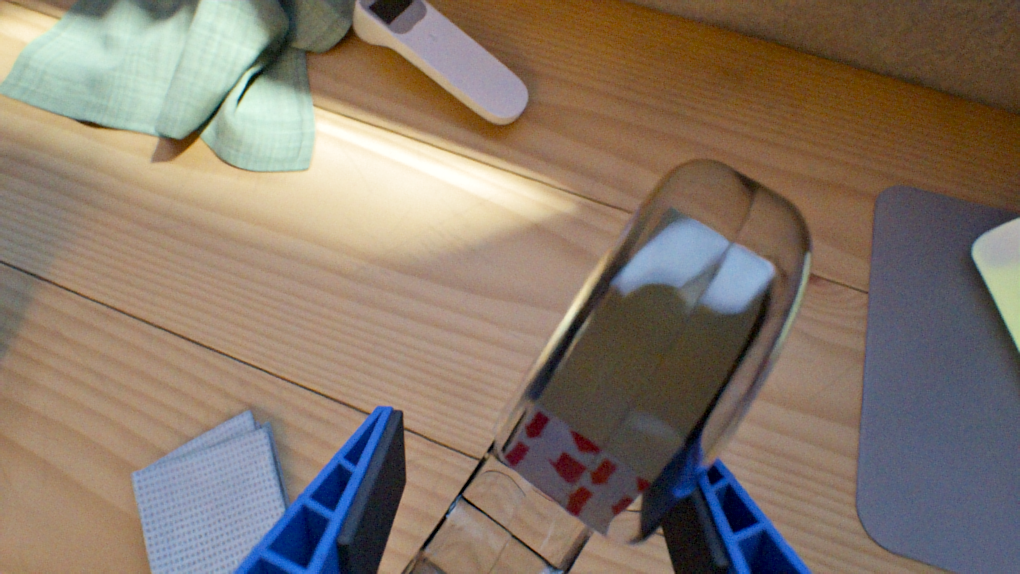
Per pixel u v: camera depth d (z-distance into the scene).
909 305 0.335
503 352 0.323
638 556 0.284
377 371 0.319
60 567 0.280
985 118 0.388
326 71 0.399
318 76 0.397
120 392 0.313
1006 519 0.291
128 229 0.351
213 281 0.338
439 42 0.365
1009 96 0.388
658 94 0.394
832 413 0.312
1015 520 0.291
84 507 0.291
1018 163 0.375
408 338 0.326
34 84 0.389
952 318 0.332
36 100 0.385
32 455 0.300
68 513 0.290
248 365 0.320
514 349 0.324
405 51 0.364
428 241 0.349
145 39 0.376
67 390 0.313
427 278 0.340
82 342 0.323
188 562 0.273
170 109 0.346
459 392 0.315
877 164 0.373
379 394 0.314
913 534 0.288
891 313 0.333
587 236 0.352
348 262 0.344
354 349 0.323
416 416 0.309
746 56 0.407
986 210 0.359
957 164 0.374
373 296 0.335
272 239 0.349
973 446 0.305
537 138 0.379
